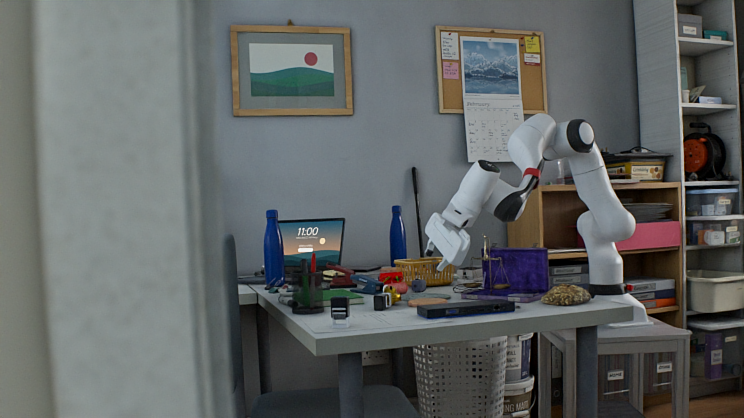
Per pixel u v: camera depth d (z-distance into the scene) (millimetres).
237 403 2097
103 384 241
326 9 2766
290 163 2753
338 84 2781
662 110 3023
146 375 250
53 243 234
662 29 2974
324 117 2783
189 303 257
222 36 2656
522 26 3015
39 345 249
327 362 2831
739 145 3023
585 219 2144
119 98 242
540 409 2353
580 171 2058
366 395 1834
